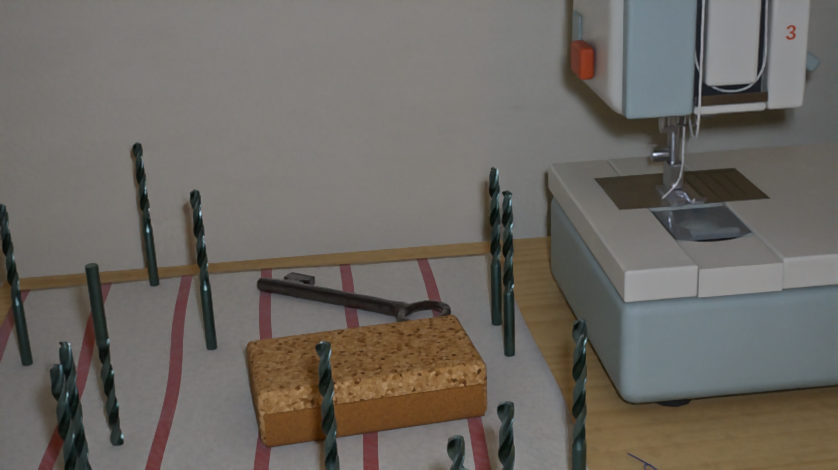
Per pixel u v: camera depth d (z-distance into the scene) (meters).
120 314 0.734
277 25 0.792
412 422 0.591
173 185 0.821
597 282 0.621
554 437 0.580
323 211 0.839
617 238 0.604
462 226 0.854
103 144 0.806
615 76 0.580
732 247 0.592
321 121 0.817
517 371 0.645
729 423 0.587
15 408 0.629
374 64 0.808
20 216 0.816
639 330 0.576
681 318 0.576
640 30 0.558
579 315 0.669
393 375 0.583
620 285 0.575
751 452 0.562
